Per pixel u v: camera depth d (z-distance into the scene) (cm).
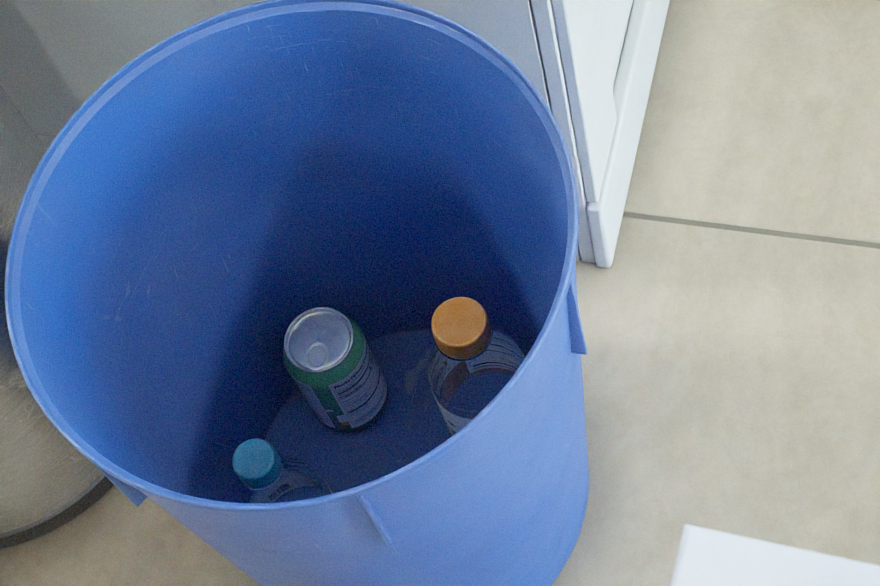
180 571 128.9
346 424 128.5
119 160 103.2
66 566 130.8
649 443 126.7
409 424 130.8
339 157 113.5
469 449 87.6
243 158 111.0
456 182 112.8
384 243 123.1
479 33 108.5
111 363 106.2
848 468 122.9
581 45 110.6
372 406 128.0
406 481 86.1
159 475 107.9
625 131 131.6
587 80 114.5
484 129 103.9
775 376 127.4
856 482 122.3
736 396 127.3
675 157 138.3
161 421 113.3
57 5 118.6
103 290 105.5
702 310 131.2
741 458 124.8
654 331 131.1
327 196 117.3
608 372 130.2
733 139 138.1
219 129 107.7
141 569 129.5
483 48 96.1
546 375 91.4
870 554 119.6
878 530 120.3
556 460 103.8
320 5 99.9
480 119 103.1
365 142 111.9
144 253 109.3
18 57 127.2
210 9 114.0
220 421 124.4
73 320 101.2
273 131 109.9
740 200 135.3
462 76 100.2
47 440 122.7
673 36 144.2
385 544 94.1
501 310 126.6
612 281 133.9
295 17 100.7
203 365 120.4
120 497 132.8
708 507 123.5
